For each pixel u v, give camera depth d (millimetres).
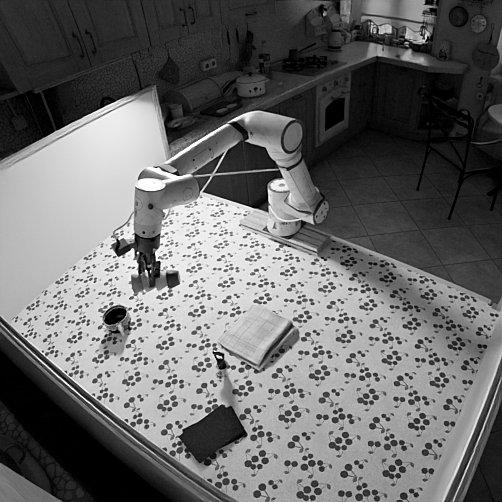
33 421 2010
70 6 1410
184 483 533
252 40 2665
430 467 1169
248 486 1129
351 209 3191
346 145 3920
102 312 1523
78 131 1399
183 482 533
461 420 1105
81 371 1351
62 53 1473
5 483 294
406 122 3901
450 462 861
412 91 3601
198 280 1627
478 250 2925
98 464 1887
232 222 1866
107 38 1602
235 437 1214
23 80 1395
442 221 3131
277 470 1161
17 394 1834
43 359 656
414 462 1179
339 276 1646
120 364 1373
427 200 3313
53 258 1584
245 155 2674
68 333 1457
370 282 1628
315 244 1706
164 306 1541
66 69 1519
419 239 2976
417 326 1494
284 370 1370
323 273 1655
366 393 1321
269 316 1475
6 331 691
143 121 1664
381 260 1710
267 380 1346
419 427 1248
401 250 2890
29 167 1288
